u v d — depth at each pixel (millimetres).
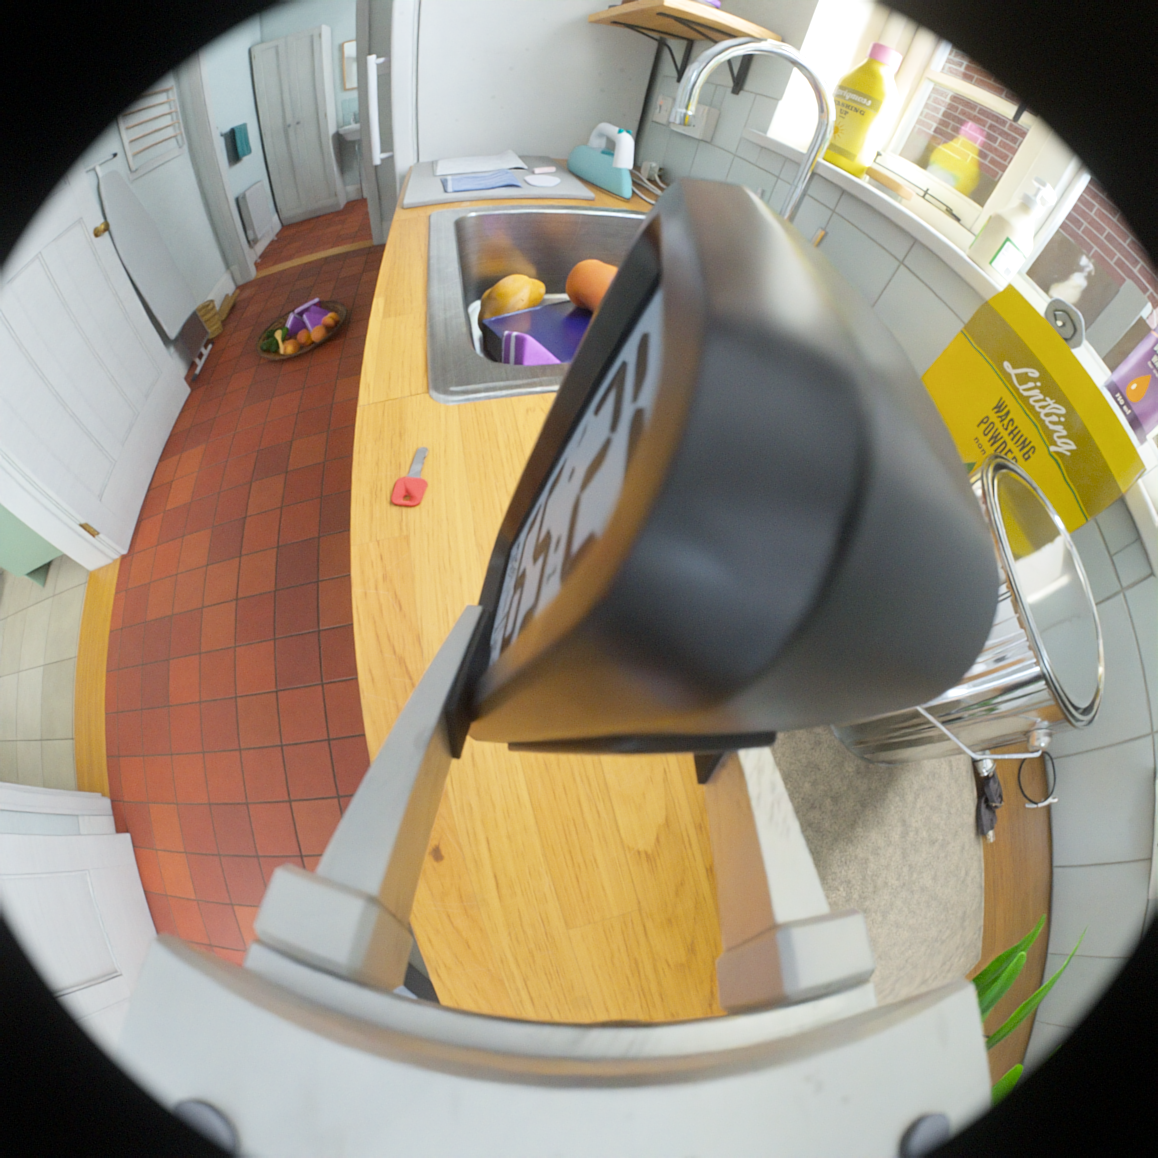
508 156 612
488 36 339
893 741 193
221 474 1221
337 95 1357
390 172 1540
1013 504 132
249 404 1363
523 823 201
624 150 489
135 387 951
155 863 681
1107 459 118
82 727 754
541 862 194
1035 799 234
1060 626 109
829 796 220
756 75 301
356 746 982
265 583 1103
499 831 198
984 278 210
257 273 1829
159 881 660
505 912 180
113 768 751
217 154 848
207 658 981
